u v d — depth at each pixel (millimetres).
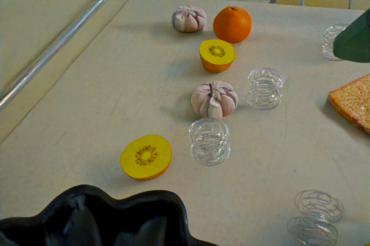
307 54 534
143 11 676
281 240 346
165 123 470
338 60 506
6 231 318
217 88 454
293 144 423
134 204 318
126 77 545
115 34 632
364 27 235
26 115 517
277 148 421
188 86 515
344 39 256
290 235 348
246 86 501
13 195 418
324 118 445
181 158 427
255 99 481
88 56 595
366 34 240
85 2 594
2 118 477
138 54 583
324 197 371
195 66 545
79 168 435
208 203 382
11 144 476
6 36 459
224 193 388
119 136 463
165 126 466
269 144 427
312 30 573
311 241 342
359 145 411
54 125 491
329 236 343
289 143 424
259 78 509
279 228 354
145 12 673
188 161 423
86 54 600
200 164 418
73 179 424
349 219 352
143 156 397
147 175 384
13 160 456
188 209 380
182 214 302
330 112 450
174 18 600
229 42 564
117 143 455
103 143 458
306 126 439
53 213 322
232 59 504
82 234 338
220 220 367
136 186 407
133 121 479
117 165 431
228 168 410
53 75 554
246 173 402
